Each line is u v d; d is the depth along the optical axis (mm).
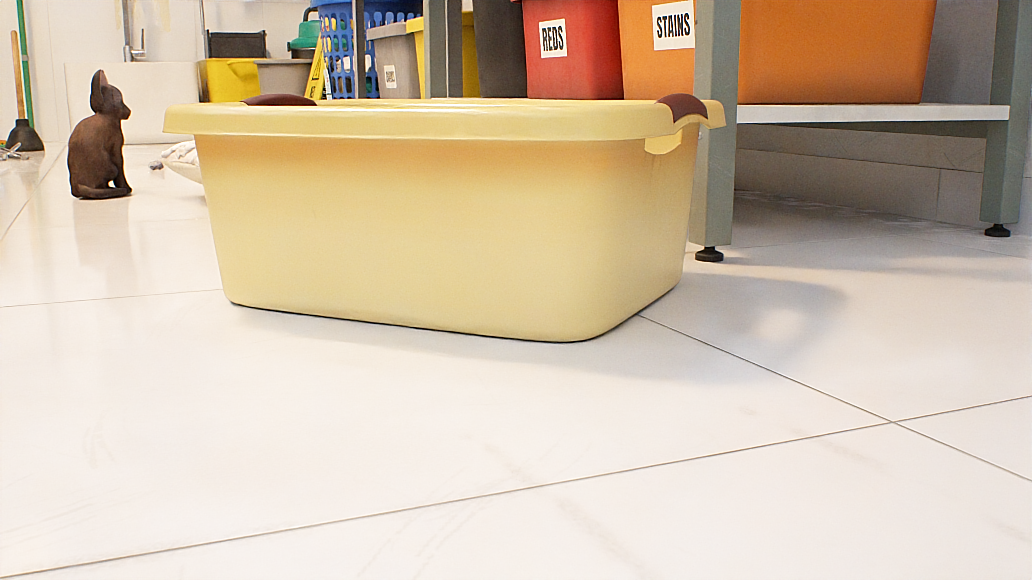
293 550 449
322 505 498
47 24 4000
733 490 516
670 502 501
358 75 3010
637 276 877
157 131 3802
